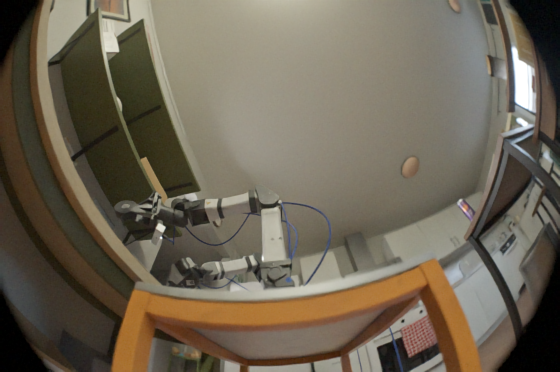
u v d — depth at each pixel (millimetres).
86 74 435
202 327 192
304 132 1913
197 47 1429
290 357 550
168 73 1522
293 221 2493
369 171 2168
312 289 215
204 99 1696
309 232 2614
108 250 242
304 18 1335
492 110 1600
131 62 761
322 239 2706
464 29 1041
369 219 2570
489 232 1703
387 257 2284
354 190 2295
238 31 1386
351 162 2099
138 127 967
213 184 2169
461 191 2483
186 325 193
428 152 2057
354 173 2173
